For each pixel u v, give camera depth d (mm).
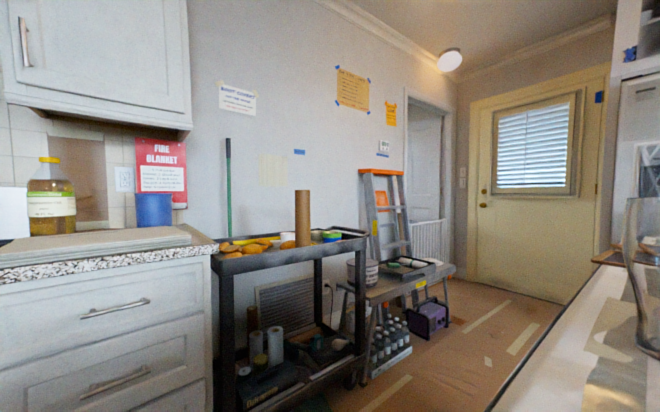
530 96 2513
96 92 831
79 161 1057
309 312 1755
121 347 669
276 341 1272
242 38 1457
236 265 902
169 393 750
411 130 3408
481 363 1561
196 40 1313
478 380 1423
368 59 2101
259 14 1515
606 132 1698
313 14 1752
